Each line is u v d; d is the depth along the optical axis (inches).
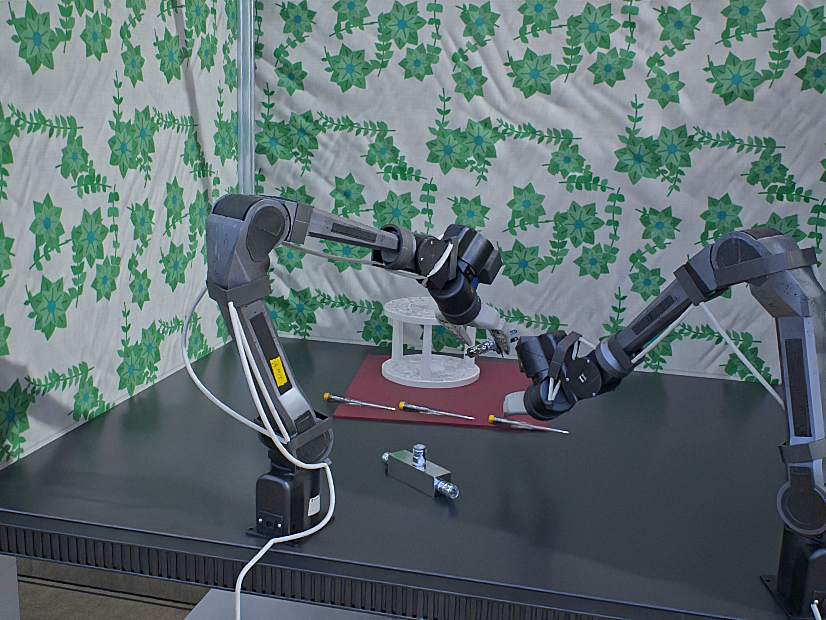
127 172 62.10
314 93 77.88
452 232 49.86
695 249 73.37
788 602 40.14
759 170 71.05
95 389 60.46
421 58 75.21
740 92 70.20
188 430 58.83
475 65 74.33
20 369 52.59
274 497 43.87
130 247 63.29
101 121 58.54
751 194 71.54
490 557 43.56
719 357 74.70
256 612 77.05
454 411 64.00
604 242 74.90
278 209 40.26
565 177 74.54
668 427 62.76
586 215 74.78
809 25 68.16
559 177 74.65
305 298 81.96
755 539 46.45
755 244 38.98
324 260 80.80
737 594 41.00
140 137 63.37
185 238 71.16
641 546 45.24
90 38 56.61
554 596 40.48
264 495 44.12
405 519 47.25
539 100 73.75
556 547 44.81
